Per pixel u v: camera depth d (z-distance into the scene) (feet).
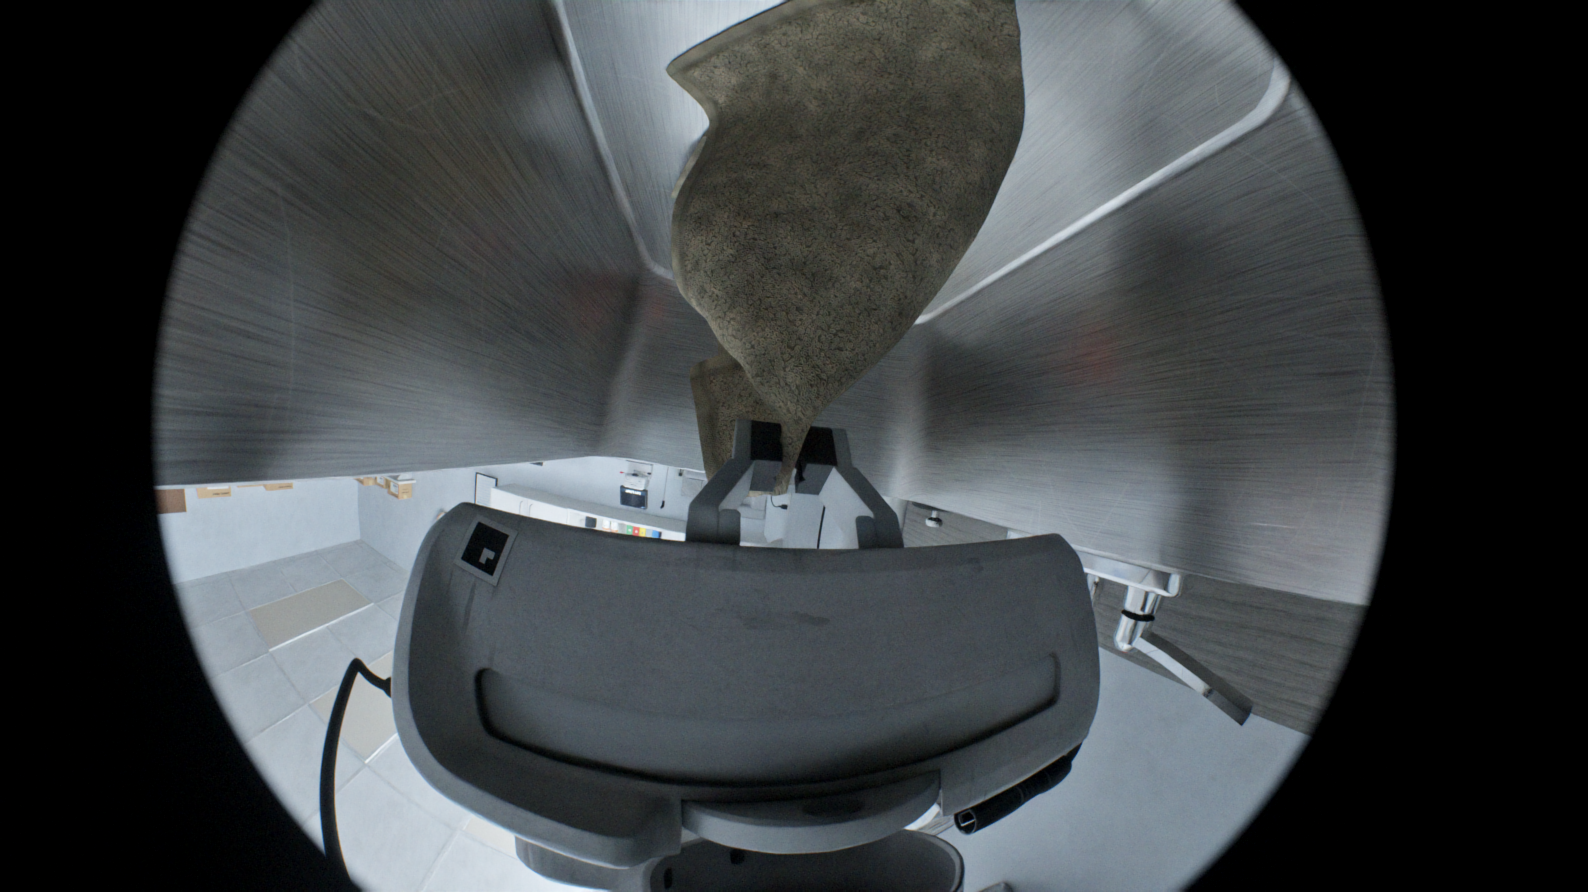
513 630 0.167
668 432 1.116
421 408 0.282
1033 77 0.214
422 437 0.289
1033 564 0.262
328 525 4.422
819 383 0.323
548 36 0.200
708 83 0.352
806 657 0.199
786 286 0.336
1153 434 0.328
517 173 0.323
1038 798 0.419
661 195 0.671
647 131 0.466
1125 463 0.382
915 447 1.137
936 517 1.157
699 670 0.183
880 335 0.319
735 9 0.223
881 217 0.300
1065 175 0.357
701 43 0.279
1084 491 0.468
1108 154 0.261
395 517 6.423
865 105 0.318
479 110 0.192
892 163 0.294
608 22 0.218
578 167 0.465
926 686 0.189
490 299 0.377
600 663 0.171
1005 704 0.180
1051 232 0.514
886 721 0.176
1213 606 0.235
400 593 5.205
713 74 0.335
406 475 6.407
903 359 1.190
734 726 0.167
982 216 0.318
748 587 0.226
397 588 5.297
